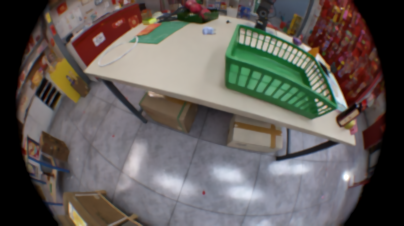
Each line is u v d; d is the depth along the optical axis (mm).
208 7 3360
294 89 273
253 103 248
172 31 459
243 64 178
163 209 620
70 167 619
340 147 719
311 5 1086
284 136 936
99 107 1112
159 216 578
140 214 562
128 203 602
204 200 680
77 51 746
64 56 667
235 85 242
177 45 382
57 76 647
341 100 242
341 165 560
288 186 665
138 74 302
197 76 291
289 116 229
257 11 397
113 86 542
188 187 738
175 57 339
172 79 286
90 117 1030
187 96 260
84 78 1228
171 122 840
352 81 546
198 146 919
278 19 4218
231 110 252
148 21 538
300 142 883
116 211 446
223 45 382
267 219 519
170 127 1005
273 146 689
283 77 160
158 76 293
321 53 1354
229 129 944
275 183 706
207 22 534
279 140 711
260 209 593
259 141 717
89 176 651
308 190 577
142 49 383
